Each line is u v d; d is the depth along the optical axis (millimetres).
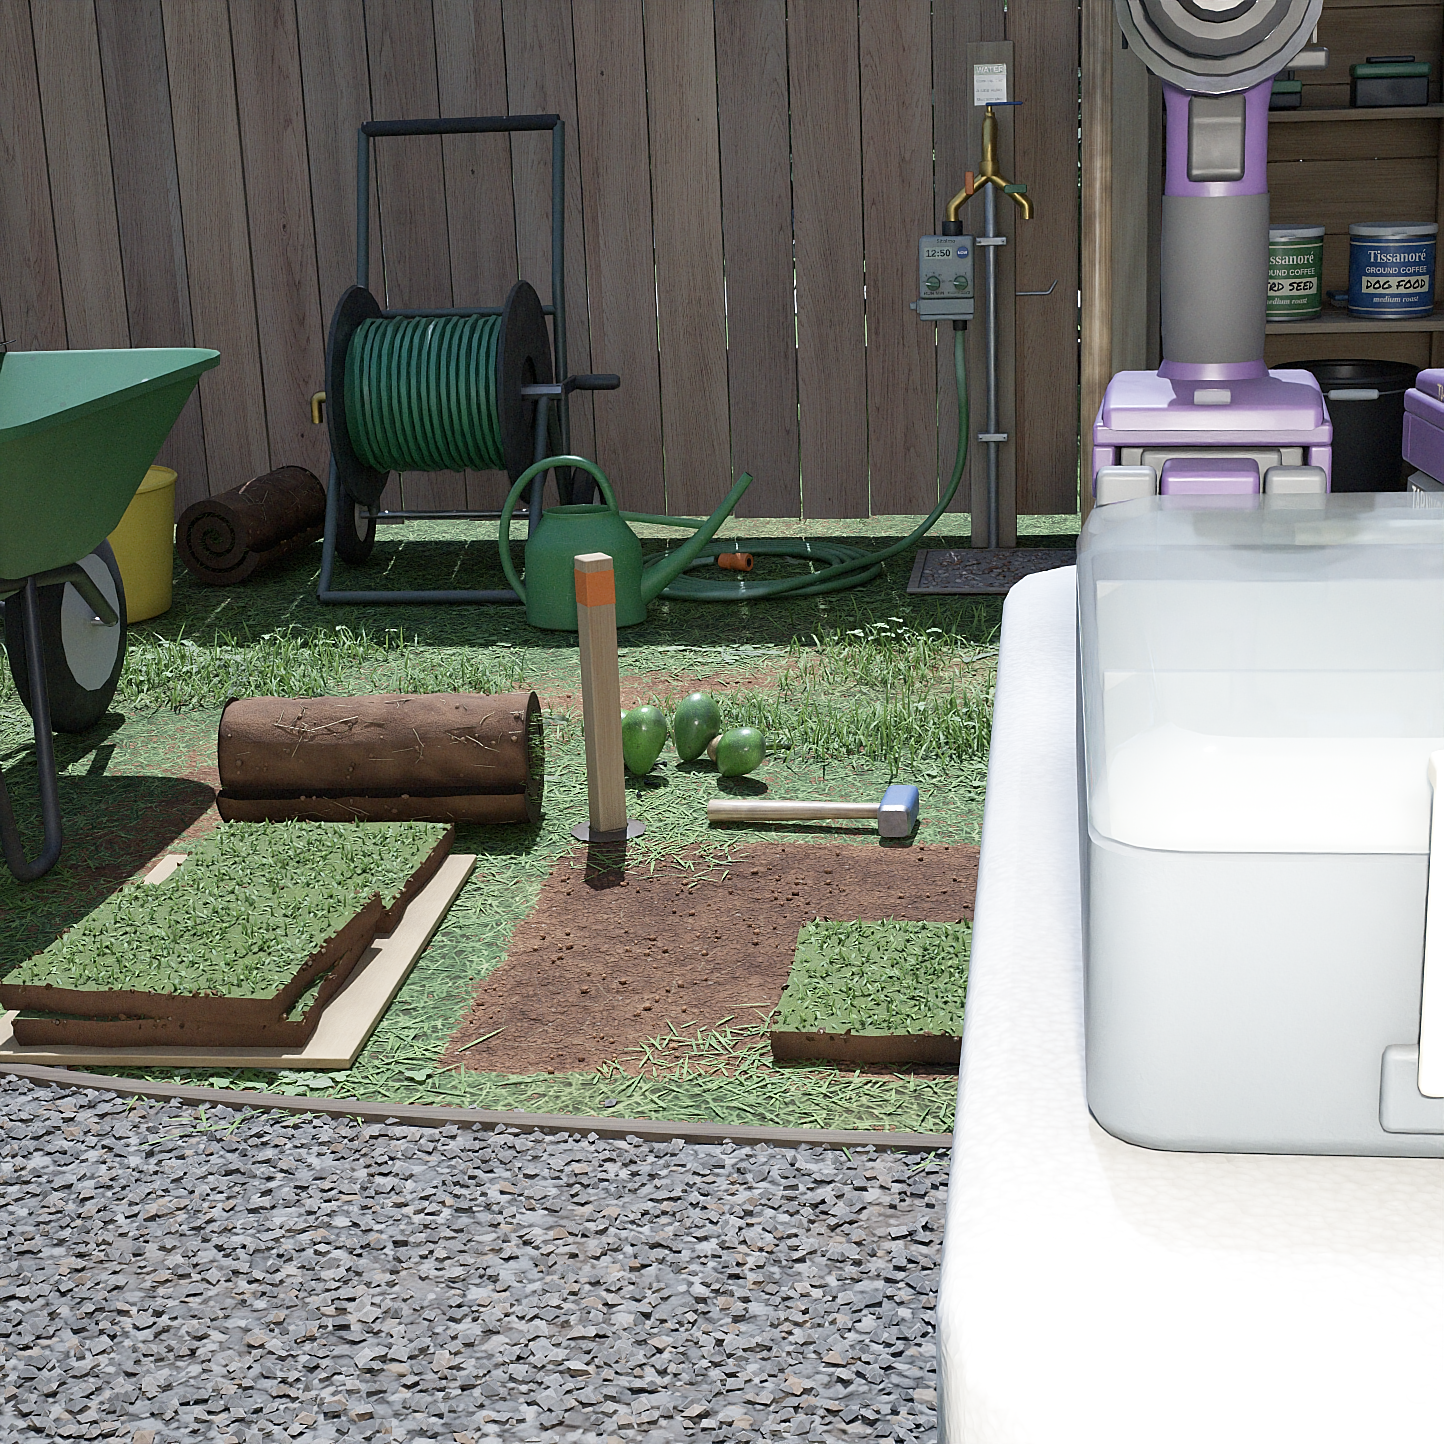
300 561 4612
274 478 4616
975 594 4108
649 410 4654
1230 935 381
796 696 3478
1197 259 735
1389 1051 379
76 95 4632
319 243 4650
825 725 3319
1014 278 4322
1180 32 582
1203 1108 391
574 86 4489
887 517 4848
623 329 4614
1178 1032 387
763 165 4483
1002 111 4236
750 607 4062
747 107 4455
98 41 4598
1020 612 802
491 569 4481
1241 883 378
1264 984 383
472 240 4606
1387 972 379
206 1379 1689
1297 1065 386
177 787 3142
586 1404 1639
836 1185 1941
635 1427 1609
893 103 4414
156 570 4133
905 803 2808
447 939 2542
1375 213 4274
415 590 4319
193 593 4370
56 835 2827
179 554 4414
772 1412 1621
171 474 4230
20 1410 1656
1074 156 4394
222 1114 2123
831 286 4531
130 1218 1938
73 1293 1812
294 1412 1634
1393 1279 354
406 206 4604
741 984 2385
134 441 3022
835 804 2857
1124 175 3576
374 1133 2071
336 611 4161
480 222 4593
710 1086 2137
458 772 2850
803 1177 1967
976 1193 390
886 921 2456
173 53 4580
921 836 2822
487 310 4417
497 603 4175
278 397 4757
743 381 4611
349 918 2401
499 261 4611
